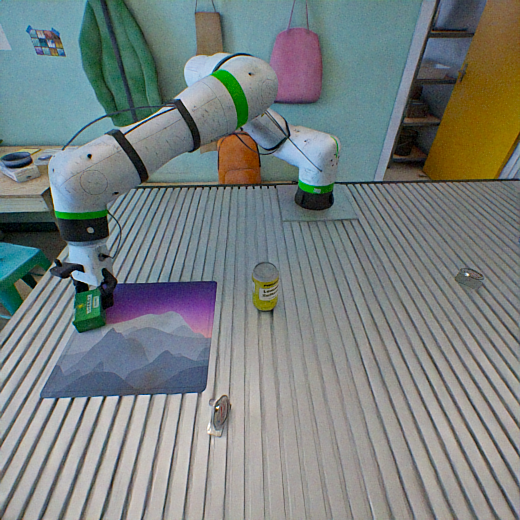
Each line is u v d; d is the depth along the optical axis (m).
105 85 1.745
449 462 0.499
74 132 2.014
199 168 2.200
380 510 0.444
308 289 0.796
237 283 0.814
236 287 0.819
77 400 0.572
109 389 0.587
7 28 1.640
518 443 0.512
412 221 1.048
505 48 2.294
